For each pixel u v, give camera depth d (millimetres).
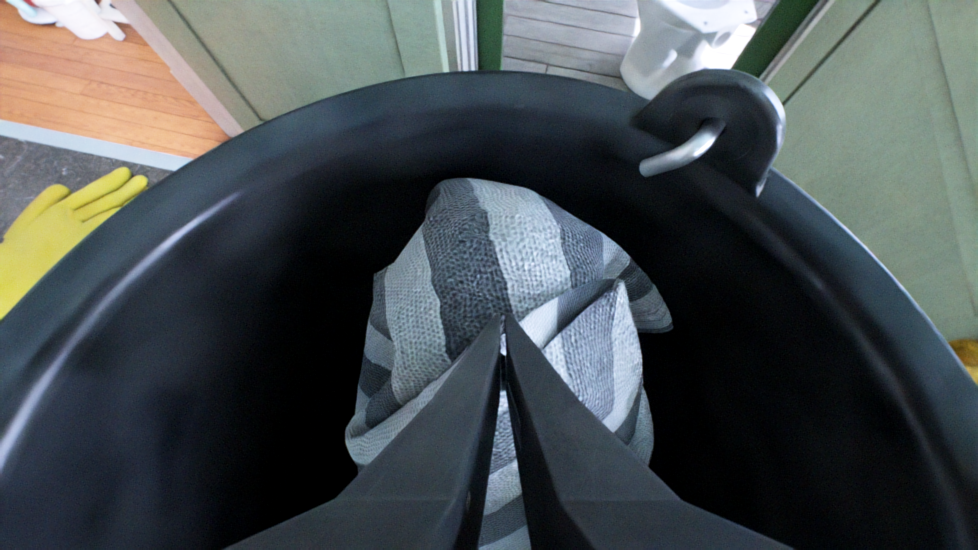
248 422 204
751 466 176
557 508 52
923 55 554
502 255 132
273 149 146
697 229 159
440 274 138
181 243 142
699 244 163
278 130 146
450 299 134
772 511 164
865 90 643
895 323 121
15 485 116
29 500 119
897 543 120
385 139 157
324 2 866
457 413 67
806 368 146
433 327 134
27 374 118
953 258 461
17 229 404
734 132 127
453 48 1059
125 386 143
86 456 134
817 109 750
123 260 132
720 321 176
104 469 139
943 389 114
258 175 147
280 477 228
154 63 1729
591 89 146
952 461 110
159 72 1711
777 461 163
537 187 184
